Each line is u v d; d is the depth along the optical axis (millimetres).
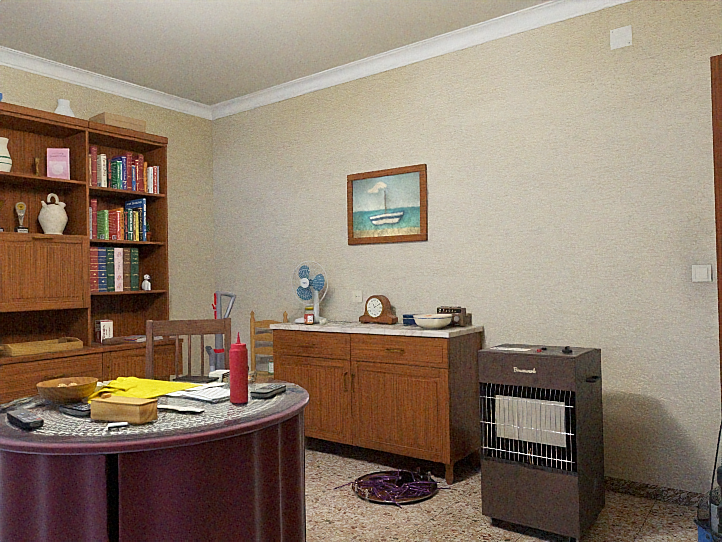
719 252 2605
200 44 3450
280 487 1595
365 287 3820
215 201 4747
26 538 1336
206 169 4714
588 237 2961
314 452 3642
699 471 2662
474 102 3347
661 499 2749
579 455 2274
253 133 4473
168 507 1346
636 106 2825
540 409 2331
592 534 2412
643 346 2805
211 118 4760
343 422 3405
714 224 2628
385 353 3211
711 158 2635
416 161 3583
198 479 1368
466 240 3377
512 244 3207
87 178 3595
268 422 1495
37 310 3337
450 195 3440
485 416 2548
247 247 4513
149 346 2729
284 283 4270
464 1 2982
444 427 2991
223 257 4686
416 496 2833
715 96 2615
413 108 3597
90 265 3627
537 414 2392
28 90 3608
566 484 2281
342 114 3939
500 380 2448
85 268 3548
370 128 3797
